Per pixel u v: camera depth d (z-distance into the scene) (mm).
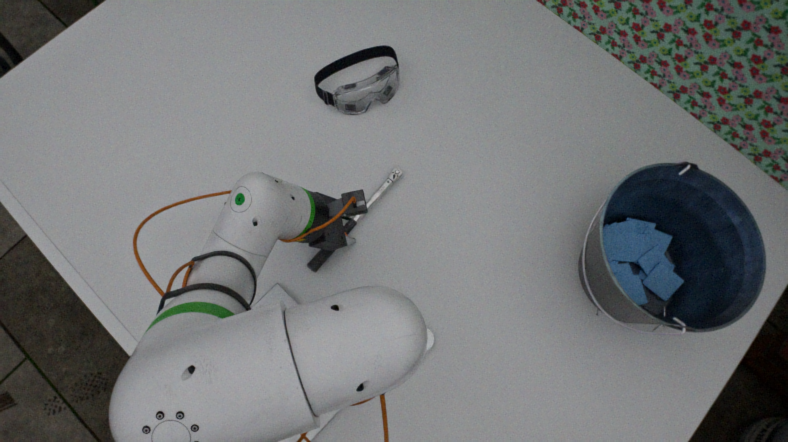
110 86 1295
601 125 1295
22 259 1885
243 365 441
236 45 1345
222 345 453
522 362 1096
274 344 449
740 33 1065
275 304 492
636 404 1072
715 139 1293
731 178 1257
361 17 1385
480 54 1356
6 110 1265
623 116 1306
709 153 1278
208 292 614
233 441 443
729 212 1001
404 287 1144
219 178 1218
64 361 1769
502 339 1112
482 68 1341
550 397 1073
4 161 1219
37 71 1306
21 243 1906
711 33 1115
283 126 1268
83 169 1217
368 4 1400
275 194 856
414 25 1381
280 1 1396
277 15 1380
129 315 1106
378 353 460
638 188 1051
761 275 930
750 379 1809
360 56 1321
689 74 1234
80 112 1268
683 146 1283
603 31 1334
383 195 1215
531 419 1058
